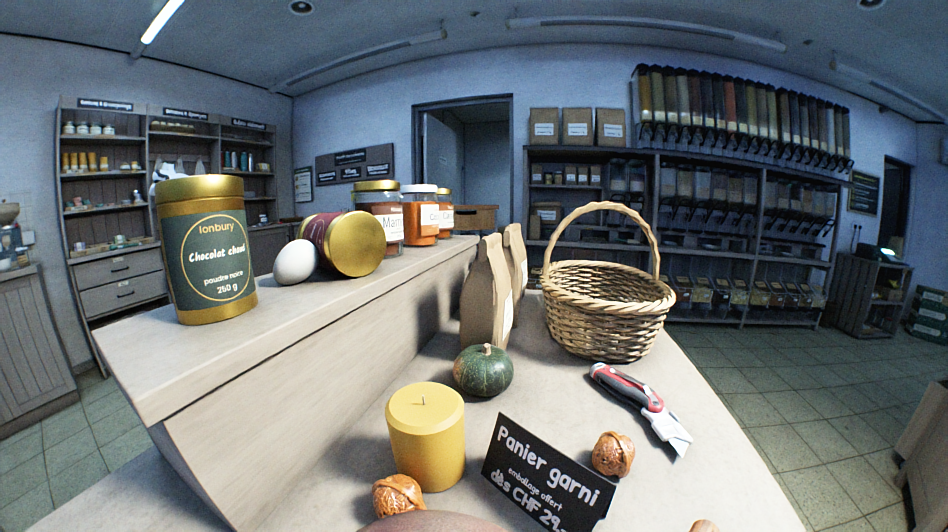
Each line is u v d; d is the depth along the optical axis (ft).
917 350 2.656
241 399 0.457
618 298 1.807
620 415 0.858
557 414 0.899
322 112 9.278
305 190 10.148
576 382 1.078
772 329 5.957
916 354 2.560
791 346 4.886
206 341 0.445
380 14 5.290
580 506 0.454
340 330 0.788
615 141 6.401
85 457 1.604
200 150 6.247
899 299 3.467
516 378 1.131
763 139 4.935
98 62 2.641
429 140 9.294
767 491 0.421
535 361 1.258
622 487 0.578
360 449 0.735
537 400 0.983
